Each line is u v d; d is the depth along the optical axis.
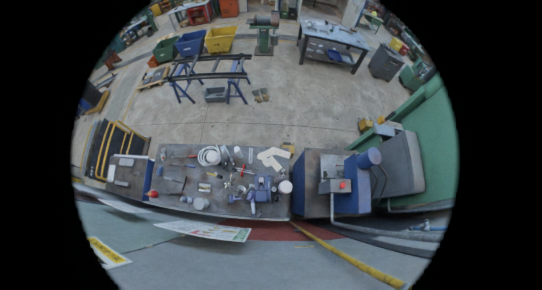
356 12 2.745
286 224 1.615
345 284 0.287
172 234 0.696
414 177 0.860
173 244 0.541
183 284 0.260
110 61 3.170
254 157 1.522
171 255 0.419
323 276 0.360
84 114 2.799
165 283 0.237
